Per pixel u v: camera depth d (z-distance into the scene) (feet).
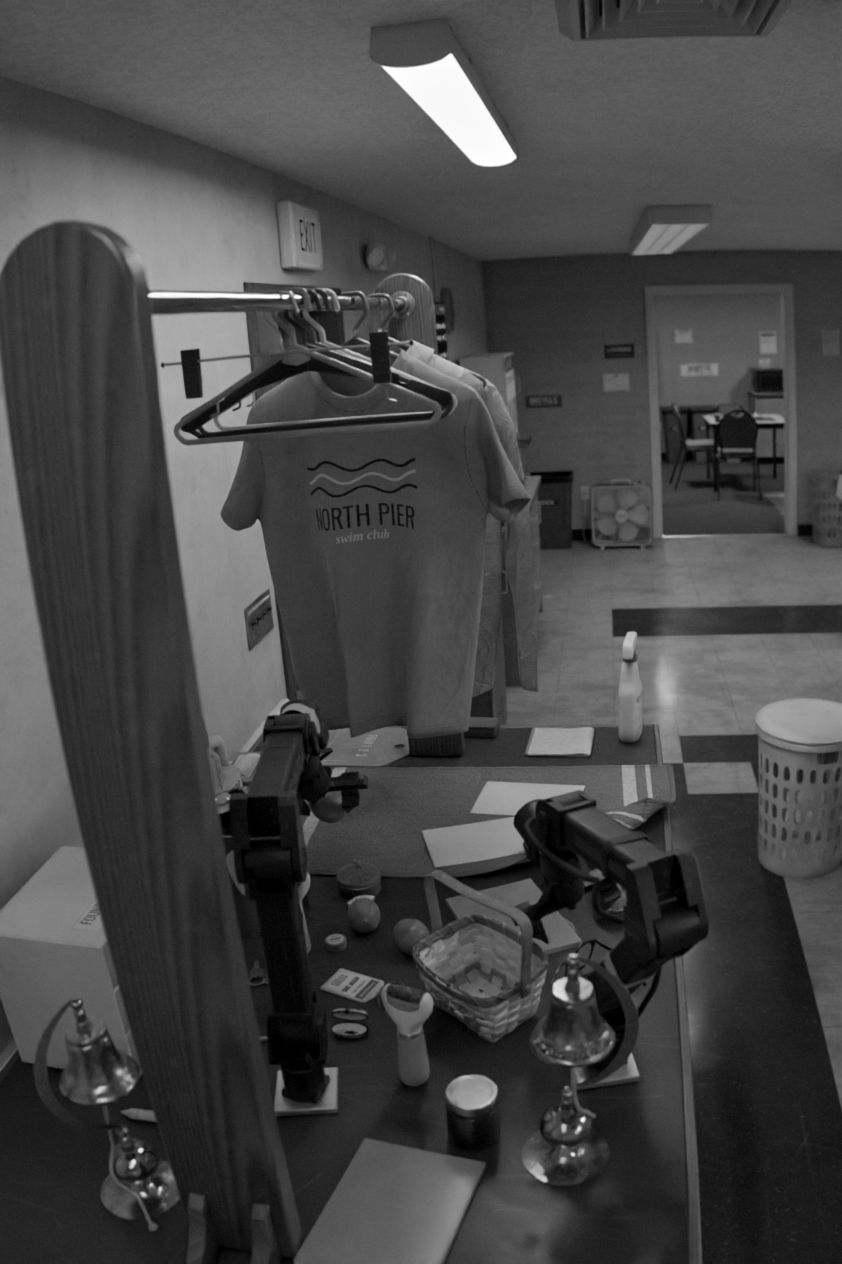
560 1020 3.635
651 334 26.605
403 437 5.666
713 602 21.950
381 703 6.256
